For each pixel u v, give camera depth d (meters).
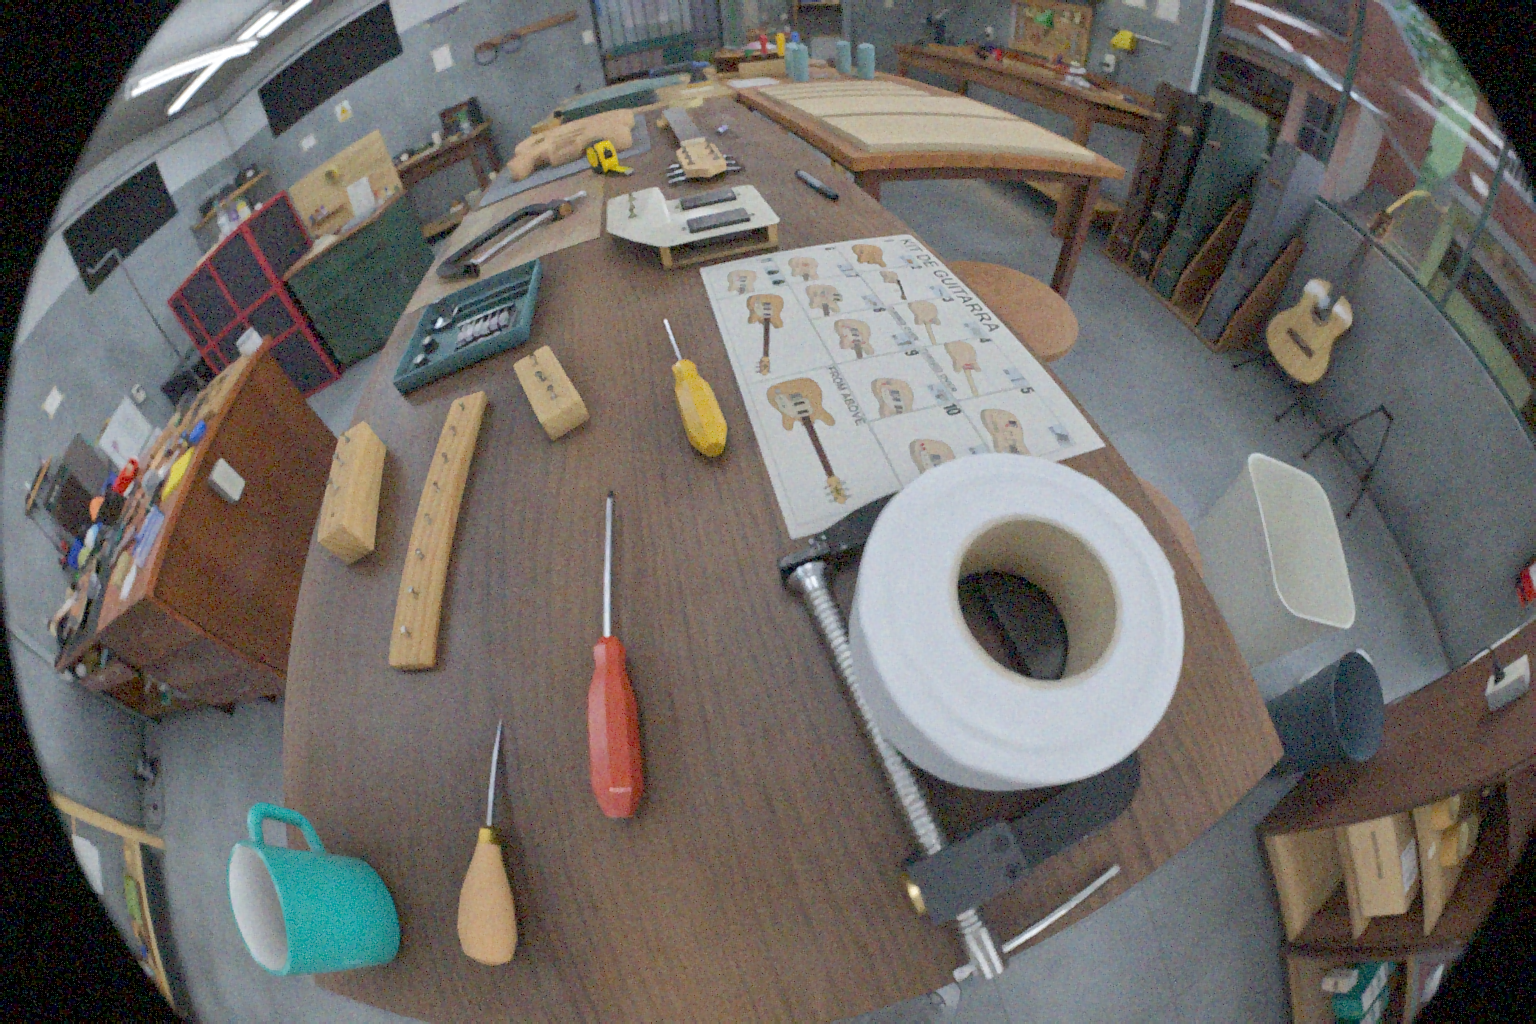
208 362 1.331
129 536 0.442
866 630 0.184
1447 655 0.704
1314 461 1.334
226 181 1.282
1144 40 1.361
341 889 0.127
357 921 0.121
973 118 0.876
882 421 0.340
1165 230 1.712
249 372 0.824
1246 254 1.287
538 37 2.233
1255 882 0.615
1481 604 0.526
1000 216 2.383
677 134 0.757
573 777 0.217
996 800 0.203
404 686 0.241
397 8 1.391
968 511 0.214
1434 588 0.824
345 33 1.278
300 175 2.025
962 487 0.221
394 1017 0.465
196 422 0.652
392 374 0.437
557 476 0.329
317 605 0.273
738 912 0.180
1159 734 0.209
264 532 0.884
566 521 0.307
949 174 0.791
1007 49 2.350
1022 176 0.815
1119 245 2.044
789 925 0.175
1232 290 1.470
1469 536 0.616
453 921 0.161
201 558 0.605
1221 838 0.718
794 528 0.296
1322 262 1.133
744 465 0.325
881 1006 0.147
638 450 0.338
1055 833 0.176
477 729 0.229
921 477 0.224
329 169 1.316
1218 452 1.374
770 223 0.468
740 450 0.332
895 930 0.171
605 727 0.209
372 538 0.303
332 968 0.088
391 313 1.908
